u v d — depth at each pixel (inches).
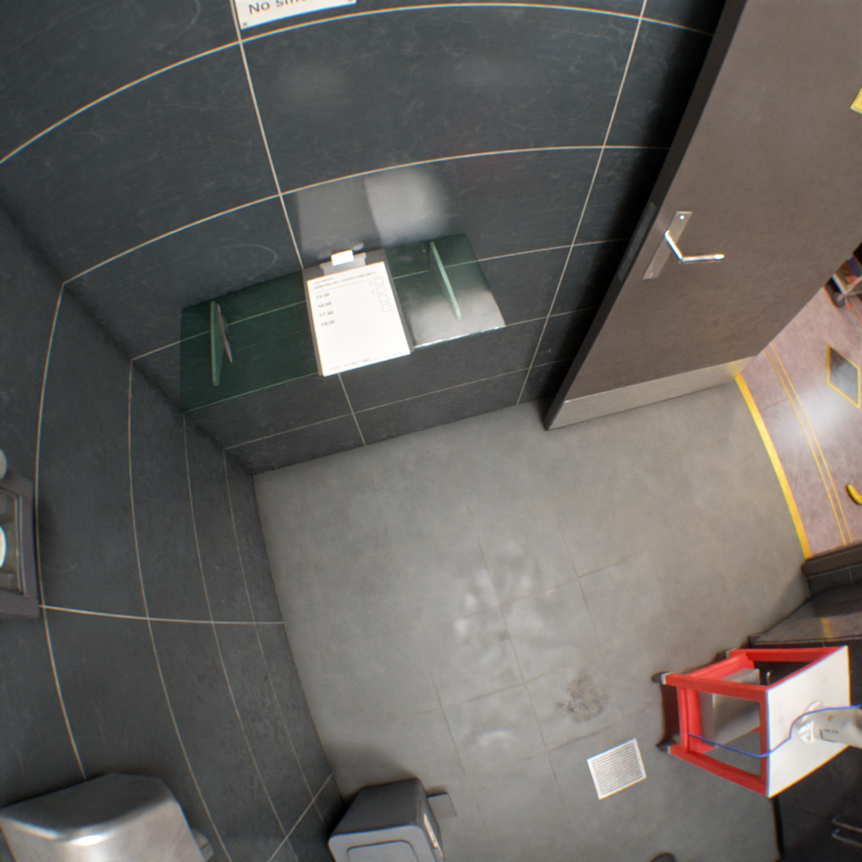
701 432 73.41
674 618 61.60
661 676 55.70
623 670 58.68
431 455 70.48
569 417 69.05
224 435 54.05
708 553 65.48
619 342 50.38
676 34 20.70
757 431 73.91
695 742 46.45
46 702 13.37
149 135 18.82
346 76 20.69
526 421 73.05
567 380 59.04
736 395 76.53
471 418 72.93
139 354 35.31
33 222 18.93
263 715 40.18
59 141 15.61
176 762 21.92
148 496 33.72
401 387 57.46
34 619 15.28
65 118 14.65
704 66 19.77
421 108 24.31
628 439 72.48
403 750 53.66
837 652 33.17
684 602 62.53
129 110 16.69
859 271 87.52
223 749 29.03
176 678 27.67
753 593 62.71
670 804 49.03
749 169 27.27
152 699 23.25
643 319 46.69
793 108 21.09
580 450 71.53
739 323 53.69
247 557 54.75
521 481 69.41
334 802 46.09
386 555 64.64
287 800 34.65
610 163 32.26
